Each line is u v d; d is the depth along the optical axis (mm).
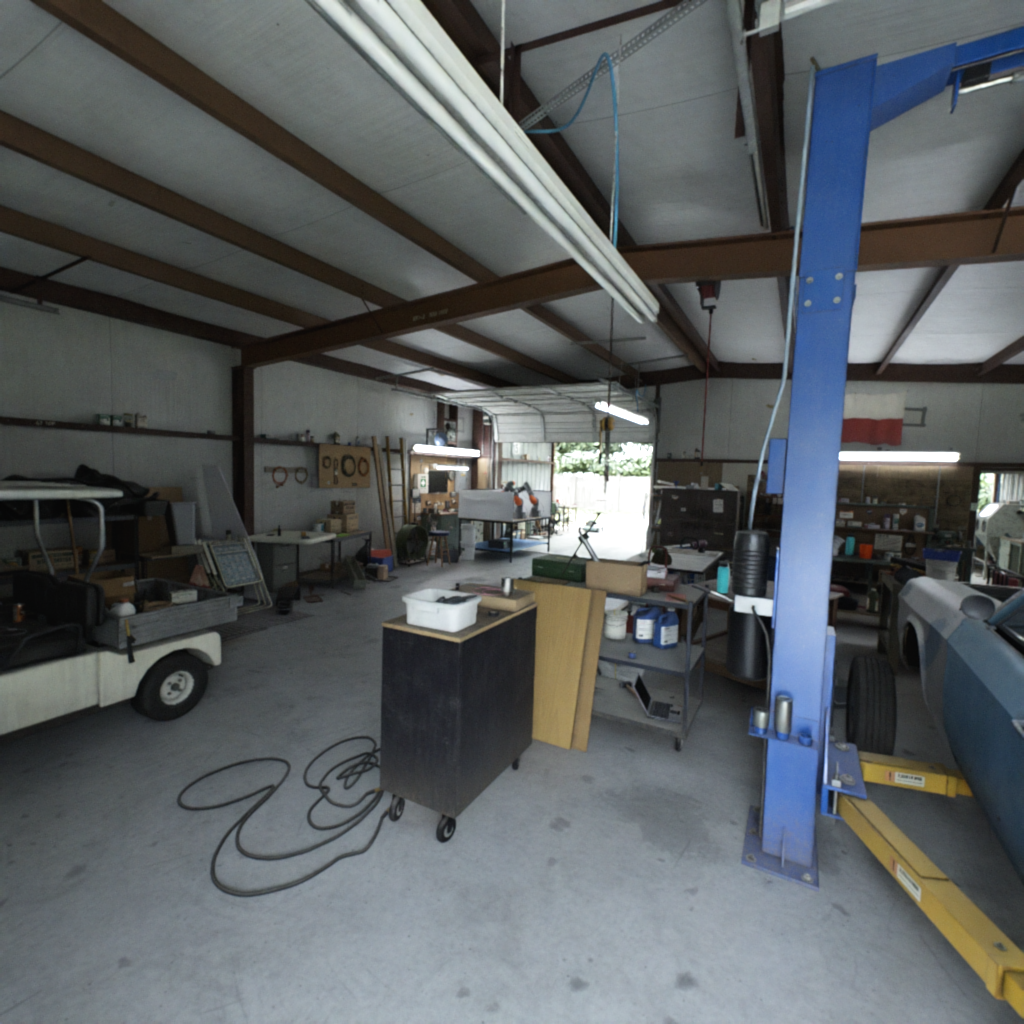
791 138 3431
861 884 2494
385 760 2769
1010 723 1760
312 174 3657
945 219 3862
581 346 8227
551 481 17389
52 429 5895
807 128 2400
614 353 9537
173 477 7011
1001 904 2425
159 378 6789
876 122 2439
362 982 1939
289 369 8453
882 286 5688
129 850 2559
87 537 6224
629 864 2550
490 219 4641
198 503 7309
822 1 1680
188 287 5501
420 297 6446
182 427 7080
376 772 3238
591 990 1936
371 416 10093
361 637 5777
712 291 4788
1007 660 1948
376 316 6474
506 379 11228
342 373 9409
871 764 2646
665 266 4843
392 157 3785
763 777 2637
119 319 6363
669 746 3662
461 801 2617
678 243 4644
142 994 1888
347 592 7826
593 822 2841
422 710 2638
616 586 3718
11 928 2143
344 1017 1820
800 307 2459
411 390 11065
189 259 5248
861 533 7178
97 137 3515
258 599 6939
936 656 2673
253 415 7633
